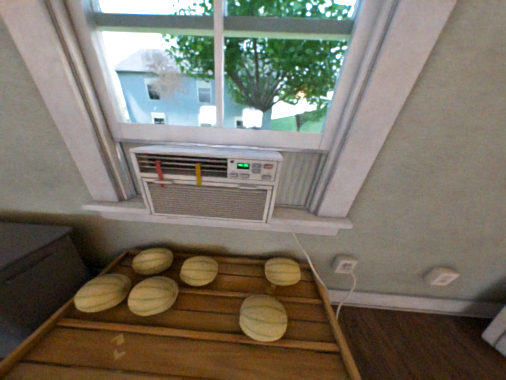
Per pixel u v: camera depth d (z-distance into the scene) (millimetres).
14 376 402
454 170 525
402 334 821
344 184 554
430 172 533
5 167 626
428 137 479
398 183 560
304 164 598
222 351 468
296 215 630
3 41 423
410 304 915
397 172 540
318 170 594
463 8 345
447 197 576
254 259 770
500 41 367
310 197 656
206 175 472
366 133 466
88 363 430
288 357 462
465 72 399
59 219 758
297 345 481
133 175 657
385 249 728
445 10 335
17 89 481
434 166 522
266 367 441
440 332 839
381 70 392
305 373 433
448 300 874
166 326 519
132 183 676
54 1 381
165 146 513
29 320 534
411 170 534
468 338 819
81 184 646
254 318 467
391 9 356
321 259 790
